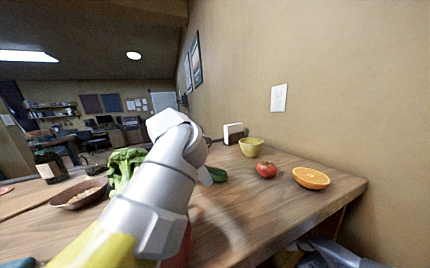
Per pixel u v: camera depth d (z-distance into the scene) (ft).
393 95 0.774
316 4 1.052
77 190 1.068
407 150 0.761
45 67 9.121
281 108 1.540
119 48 7.578
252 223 0.677
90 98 12.954
